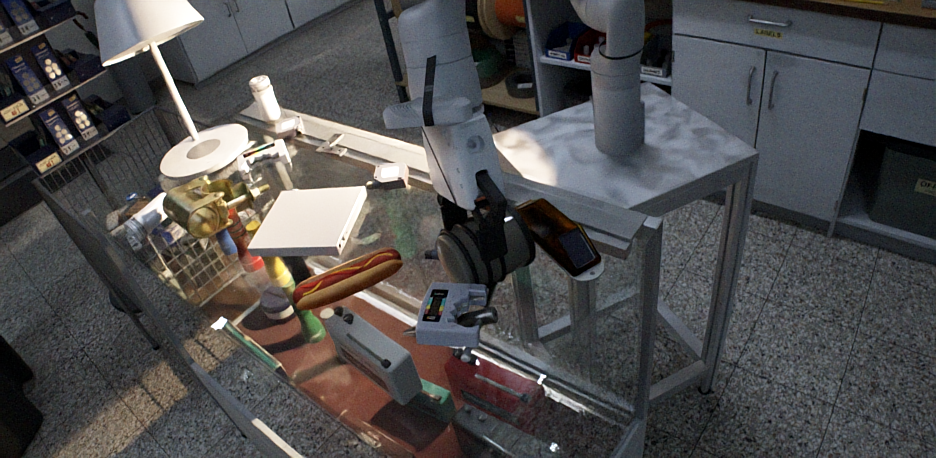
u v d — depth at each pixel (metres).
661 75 2.041
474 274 0.657
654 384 1.476
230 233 1.156
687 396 1.578
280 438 1.160
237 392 1.272
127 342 2.122
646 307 0.865
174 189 0.909
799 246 1.929
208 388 1.411
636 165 1.093
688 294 1.863
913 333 1.566
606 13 0.940
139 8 0.871
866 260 1.819
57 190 3.262
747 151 1.071
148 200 1.717
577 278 0.700
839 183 1.774
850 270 1.801
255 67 4.173
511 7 2.520
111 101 4.011
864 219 1.835
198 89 4.050
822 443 1.381
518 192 0.869
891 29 1.404
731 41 1.738
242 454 1.664
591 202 0.823
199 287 1.511
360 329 0.910
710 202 2.189
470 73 0.590
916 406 1.395
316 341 1.350
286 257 1.022
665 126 1.180
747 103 1.797
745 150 1.074
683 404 1.562
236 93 3.847
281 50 4.352
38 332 2.256
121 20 0.866
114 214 1.704
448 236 0.675
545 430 1.084
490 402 0.825
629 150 1.122
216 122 3.538
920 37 1.368
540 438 1.073
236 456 1.661
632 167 1.090
